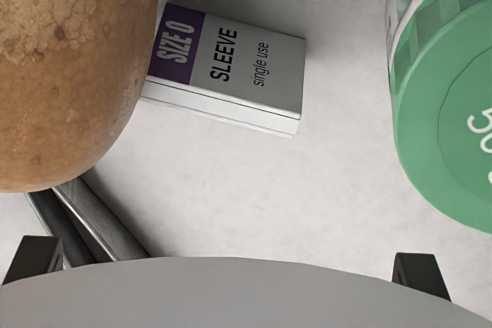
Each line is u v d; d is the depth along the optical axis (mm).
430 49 151
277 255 242
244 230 238
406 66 160
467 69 153
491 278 241
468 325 70
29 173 154
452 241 234
